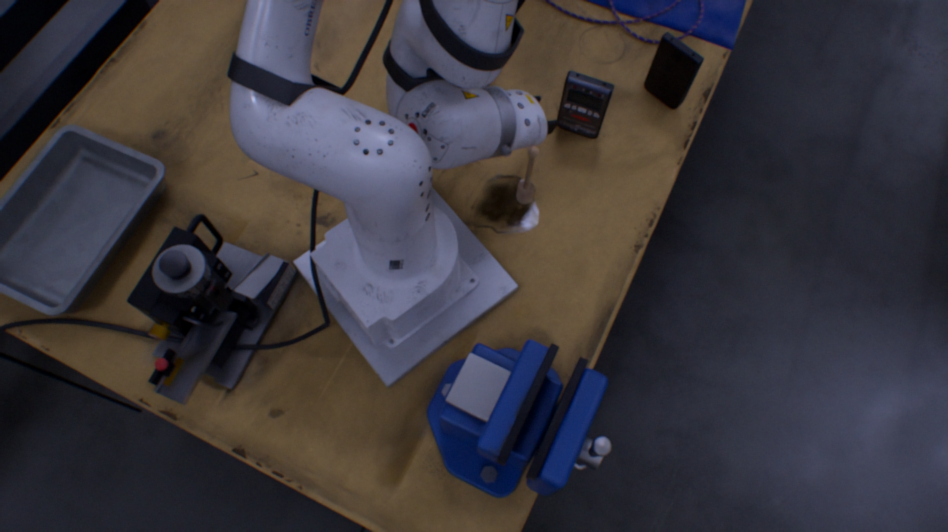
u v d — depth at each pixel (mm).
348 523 1391
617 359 1536
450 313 756
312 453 708
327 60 902
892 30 1922
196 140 850
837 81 1848
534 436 618
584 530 1395
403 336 736
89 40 1587
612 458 1452
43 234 792
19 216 787
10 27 1388
